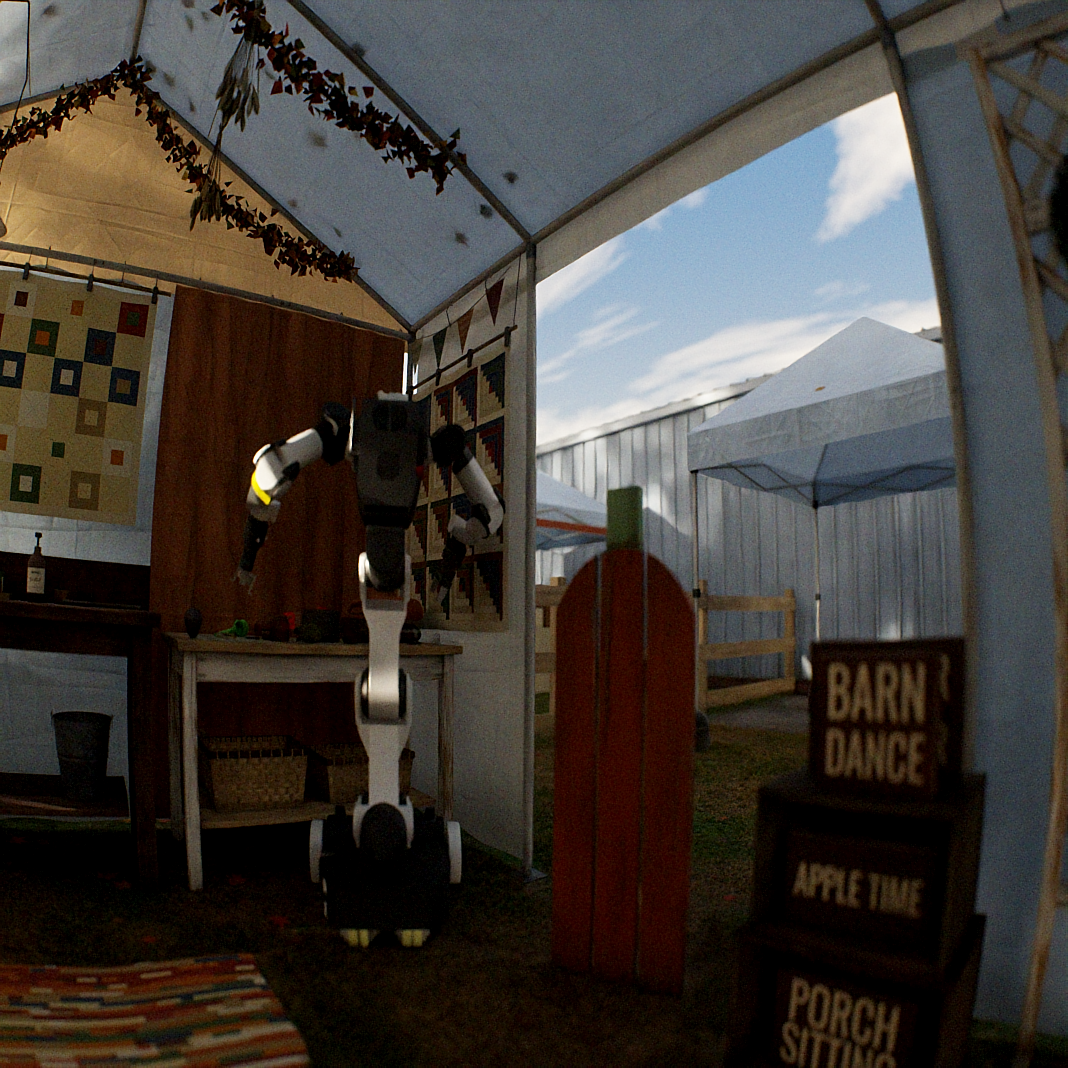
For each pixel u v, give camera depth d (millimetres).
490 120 2224
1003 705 1122
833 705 1137
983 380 1208
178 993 1301
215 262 2853
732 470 5436
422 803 2599
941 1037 787
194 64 2380
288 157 2709
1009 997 979
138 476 2497
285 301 3030
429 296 3252
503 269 2866
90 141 2424
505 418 2623
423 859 2018
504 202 2553
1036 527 1087
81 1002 1130
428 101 2246
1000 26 1091
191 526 2643
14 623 1641
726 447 4702
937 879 923
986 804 1120
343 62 2204
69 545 2339
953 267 1265
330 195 2838
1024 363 1115
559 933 1687
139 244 2602
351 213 2896
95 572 2298
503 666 2661
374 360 3298
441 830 2257
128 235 2567
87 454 2350
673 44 1713
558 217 2478
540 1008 1455
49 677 2230
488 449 2711
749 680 8430
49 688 2225
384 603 2189
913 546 6641
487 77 2062
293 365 3013
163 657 2534
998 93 1126
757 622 8394
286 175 2821
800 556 7945
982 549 1197
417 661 2612
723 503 9036
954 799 917
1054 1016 872
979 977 1047
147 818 1861
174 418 2624
